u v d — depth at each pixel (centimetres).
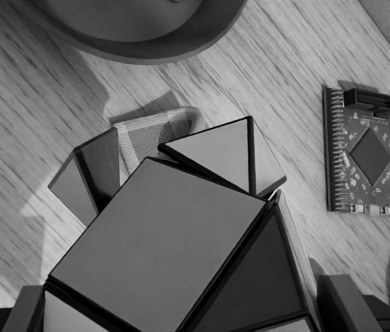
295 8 34.9
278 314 11.5
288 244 12.5
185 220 13.8
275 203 13.4
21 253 25.0
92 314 13.1
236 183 14.3
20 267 24.9
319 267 33.0
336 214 34.2
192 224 13.7
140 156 27.9
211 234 13.3
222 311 12.0
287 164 32.9
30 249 25.2
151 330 12.3
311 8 35.5
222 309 12.0
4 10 26.2
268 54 33.3
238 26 32.6
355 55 36.8
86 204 15.4
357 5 37.6
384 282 35.3
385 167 36.1
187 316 12.2
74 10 27.2
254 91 32.5
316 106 34.6
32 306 13.5
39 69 26.6
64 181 15.4
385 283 35.3
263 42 33.3
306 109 34.2
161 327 12.3
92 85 27.7
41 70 26.6
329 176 33.9
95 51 25.5
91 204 15.3
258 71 32.8
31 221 25.4
